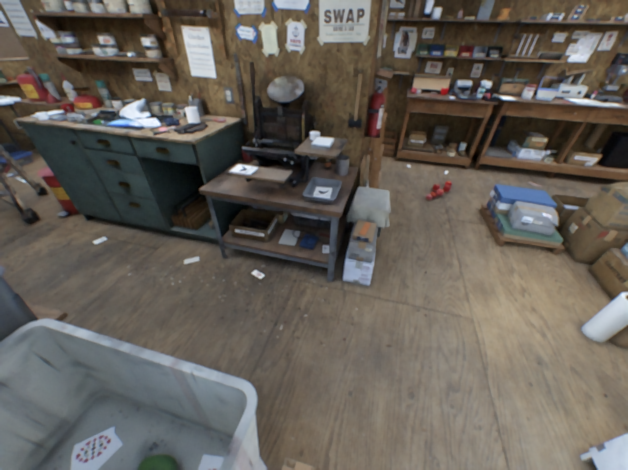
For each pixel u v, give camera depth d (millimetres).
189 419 694
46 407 638
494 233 2358
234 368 1378
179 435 684
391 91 3837
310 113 1871
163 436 681
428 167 3631
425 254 2152
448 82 3394
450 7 3151
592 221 2031
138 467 599
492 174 3493
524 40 3154
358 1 1441
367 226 1728
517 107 3052
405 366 1409
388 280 1909
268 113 1707
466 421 1212
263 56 1730
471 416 1229
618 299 1426
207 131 1722
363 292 1813
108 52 1844
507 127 3727
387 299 1769
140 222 2190
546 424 1211
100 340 563
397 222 2518
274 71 1767
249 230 1909
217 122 1903
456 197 2952
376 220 1799
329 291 1812
